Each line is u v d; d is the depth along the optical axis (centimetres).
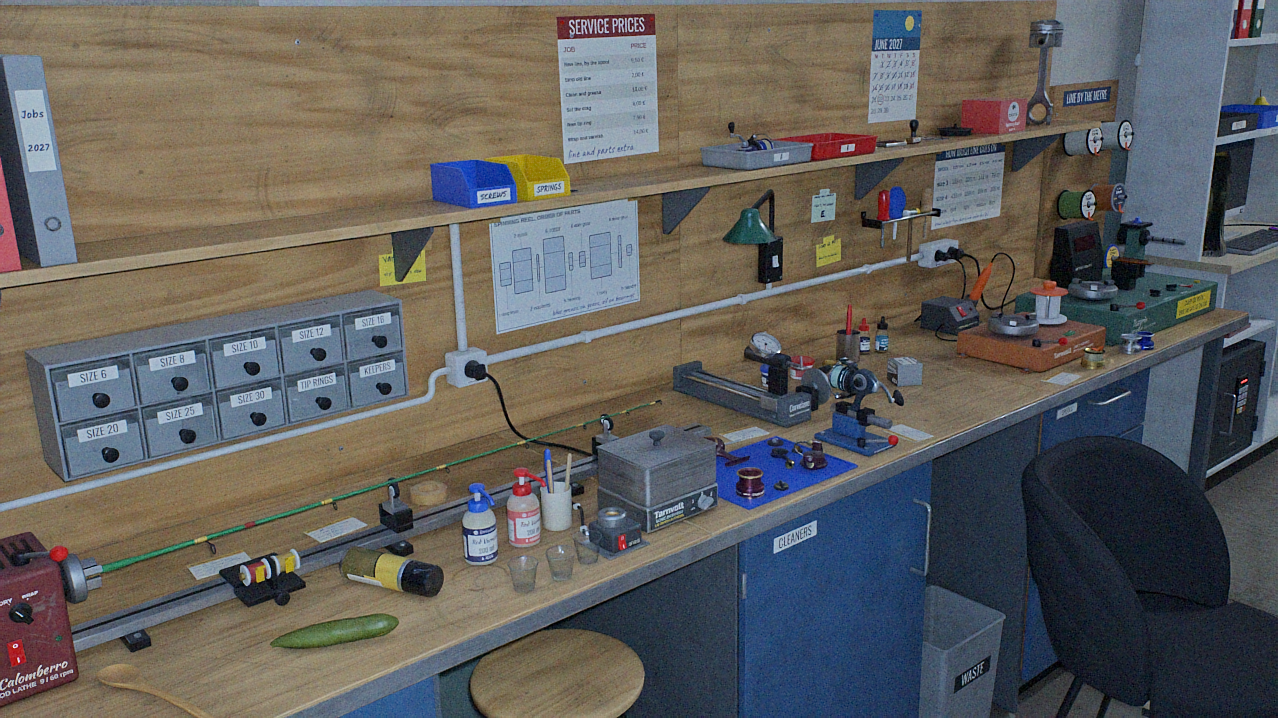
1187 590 255.7
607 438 213.8
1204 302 320.8
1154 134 393.5
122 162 180.9
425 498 204.2
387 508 186.6
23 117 155.2
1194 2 375.1
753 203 278.5
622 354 260.0
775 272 284.5
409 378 223.8
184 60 183.9
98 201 179.8
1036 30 329.7
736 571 205.5
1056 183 370.4
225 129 190.4
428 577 168.8
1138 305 289.2
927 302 312.7
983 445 280.4
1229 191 430.3
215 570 181.4
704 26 256.0
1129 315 292.4
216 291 194.9
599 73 239.1
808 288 299.0
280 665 154.1
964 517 289.3
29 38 169.1
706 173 247.4
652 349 266.0
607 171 246.1
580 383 253.4
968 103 320.7
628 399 260.2
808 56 280.6
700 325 275.0
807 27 278.2
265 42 191.8
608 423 213.0
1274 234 423.2
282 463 209.6
